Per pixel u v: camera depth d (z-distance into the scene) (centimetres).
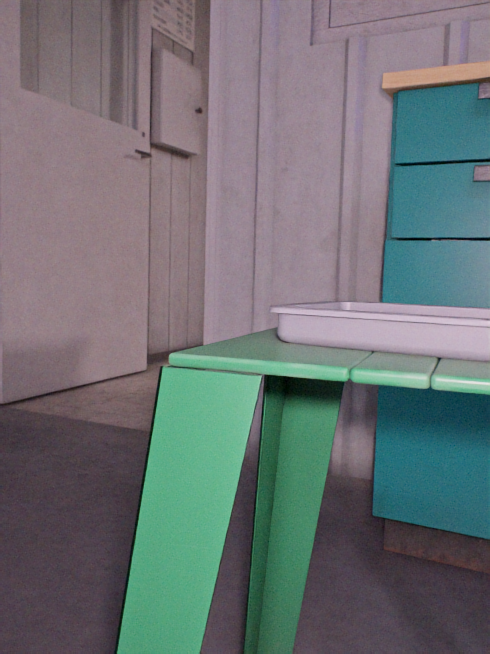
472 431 98.9
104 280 265.3
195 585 34.2
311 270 153.9
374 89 143.9
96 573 101.3
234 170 161.7
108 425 195.4
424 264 100.5
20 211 220.0
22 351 224.9
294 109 153.1
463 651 82.9
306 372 32.7
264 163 155.8
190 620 34.2
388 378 31.2
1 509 126.6
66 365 246.8
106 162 261.6
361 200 147.0
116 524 120.7
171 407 35.0
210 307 170.0
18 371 223.8
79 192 247.5
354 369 31.9
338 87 147.7
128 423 198.5
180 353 35.6
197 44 346.4
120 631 36.2
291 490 61.9
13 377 221.8
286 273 157.0
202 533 34.1
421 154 99.6
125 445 174.0
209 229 168.6
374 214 145.8
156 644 34.9
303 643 83.8
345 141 146.0
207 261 169.5
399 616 91.0
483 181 95.7
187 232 349.5
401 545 111.3
